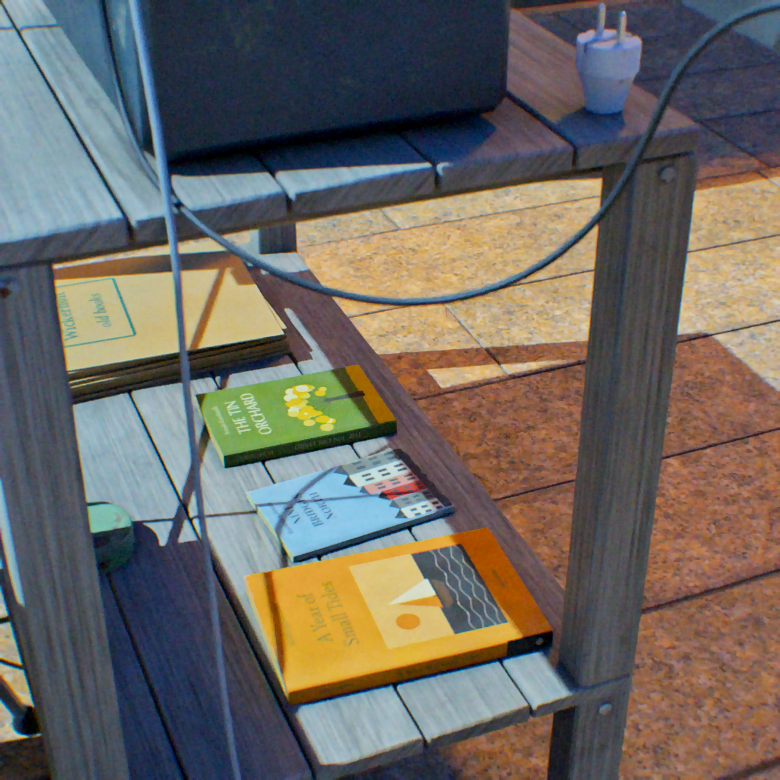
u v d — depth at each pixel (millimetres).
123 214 700
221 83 718
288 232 1610
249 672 1038
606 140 783
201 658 1050
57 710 843
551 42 925
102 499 1217
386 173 740
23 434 736
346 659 1028
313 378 1360
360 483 1227
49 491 760
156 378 1376
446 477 1247
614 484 928
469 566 1119
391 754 979
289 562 1146
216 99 722
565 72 875
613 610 995
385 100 760
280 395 1334
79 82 858
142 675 1036
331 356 1421
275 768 959
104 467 1257
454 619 1065
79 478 764
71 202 708
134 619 1086
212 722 995
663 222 830
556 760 1095
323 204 733
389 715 1002
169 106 714
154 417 1325
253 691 1022
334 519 1183
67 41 925
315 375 1364
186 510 1212
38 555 779
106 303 1446
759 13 552
